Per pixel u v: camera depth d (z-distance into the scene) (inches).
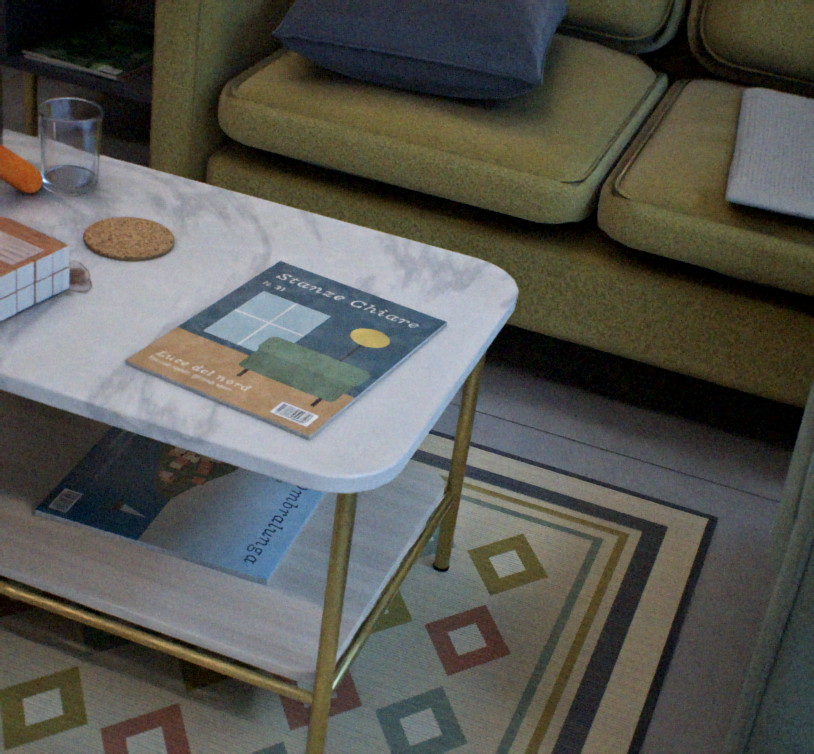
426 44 82.40
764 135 84.61
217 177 89.29
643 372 96.17
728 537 81.81
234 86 87.02
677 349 83.85
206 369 57.73
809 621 51.02
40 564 63.81
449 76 83.01
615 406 92.15
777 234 78.41
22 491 67.97
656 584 77.17
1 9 108.48
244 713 65.74
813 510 49.77
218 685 67.02
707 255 79.23
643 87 95.01
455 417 88.84
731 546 81.13
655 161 82.22
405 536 68.61
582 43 96.21
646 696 69.83
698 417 92.24
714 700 70.44
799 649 51.68
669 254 80.09
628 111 91.42
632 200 80.14
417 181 83.26
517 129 83.61
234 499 68.89
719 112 89.30
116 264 64.49
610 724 67.94
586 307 84.65
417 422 56.72
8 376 56.08
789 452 90.06
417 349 61.42
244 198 71.69
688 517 82.64
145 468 70.10
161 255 65.58
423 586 74.74
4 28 109.12
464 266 68.38
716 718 69.40
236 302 62.52
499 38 81.79
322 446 54.57
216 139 89.97
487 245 85.07
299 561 66.13
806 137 85.40
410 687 68.43
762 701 53.76
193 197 71.10
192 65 85.94
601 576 77.18
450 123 83.43
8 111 119.57
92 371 56.99
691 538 80.99
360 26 82.67
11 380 56.09
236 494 69.24
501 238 84.74
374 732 65.72
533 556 77.93
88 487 68.31
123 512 67.06
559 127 84.47
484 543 78.37
